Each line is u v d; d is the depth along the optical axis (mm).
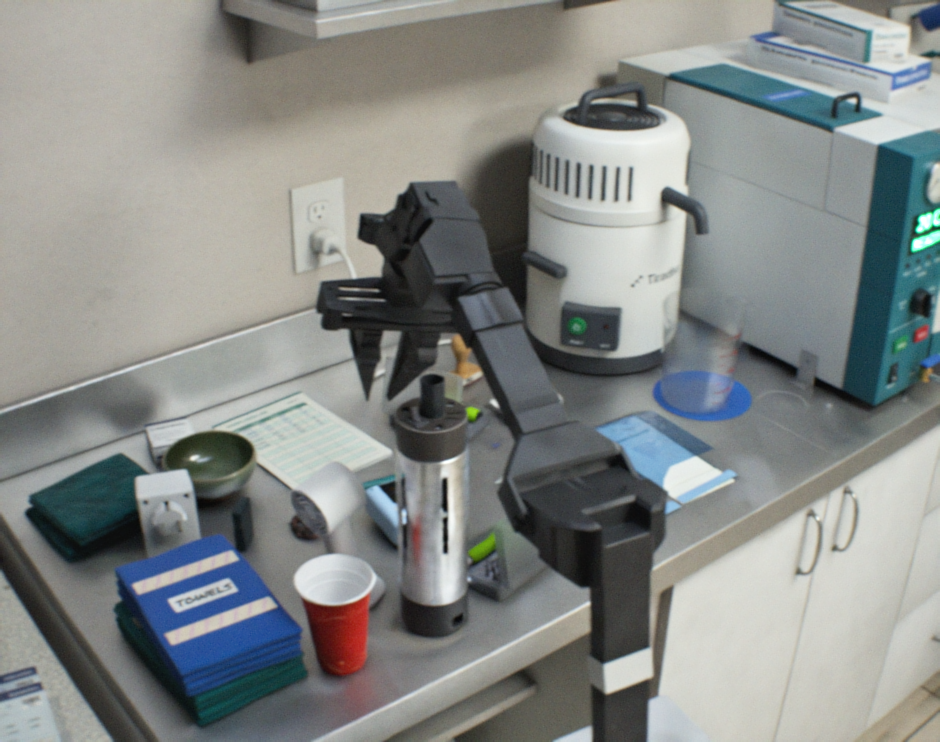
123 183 1483
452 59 1731
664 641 1526
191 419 1658
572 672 1686
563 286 1728
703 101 1756
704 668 1621
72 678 1401
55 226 1445
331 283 1091
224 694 1147
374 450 1584
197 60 1479
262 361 1712
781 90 1729
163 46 1441
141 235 1529
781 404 1702
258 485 1518
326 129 1645
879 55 1724
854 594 1850
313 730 1142
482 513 1470
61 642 1379
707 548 1432
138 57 1426
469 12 1424
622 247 1675
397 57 1670
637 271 1697
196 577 1225
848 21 1730
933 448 1830
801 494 1531
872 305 1616
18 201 1399
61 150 1410
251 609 1181
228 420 1647
